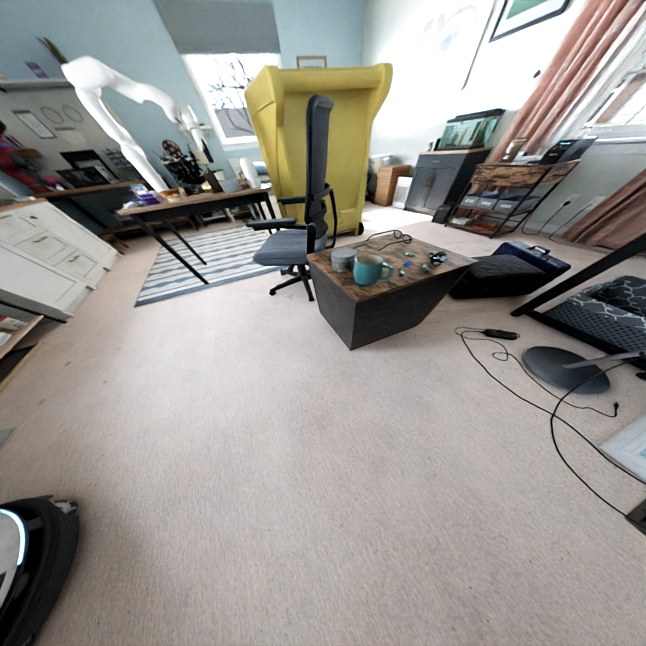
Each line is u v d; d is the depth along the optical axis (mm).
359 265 455
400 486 570
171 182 2728
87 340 1212
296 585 457
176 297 1504
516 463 584
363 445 656
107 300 1570
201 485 616
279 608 437
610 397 695
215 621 432
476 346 910
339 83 999
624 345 758
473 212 2079
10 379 1021
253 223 740
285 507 559
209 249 2238
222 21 1858
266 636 413
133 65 1895
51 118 1958
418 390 779
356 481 588
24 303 1233
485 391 752
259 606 441
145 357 1056
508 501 527
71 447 739
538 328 955
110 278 1893
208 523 550
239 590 460
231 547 512
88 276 1719
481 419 681
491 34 1458
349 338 776
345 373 868
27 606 412
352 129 1268
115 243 2812
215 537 528
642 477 534
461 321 1038
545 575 436
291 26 2043
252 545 511
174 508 580
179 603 454
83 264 1746
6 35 1582
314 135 571
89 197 2547
